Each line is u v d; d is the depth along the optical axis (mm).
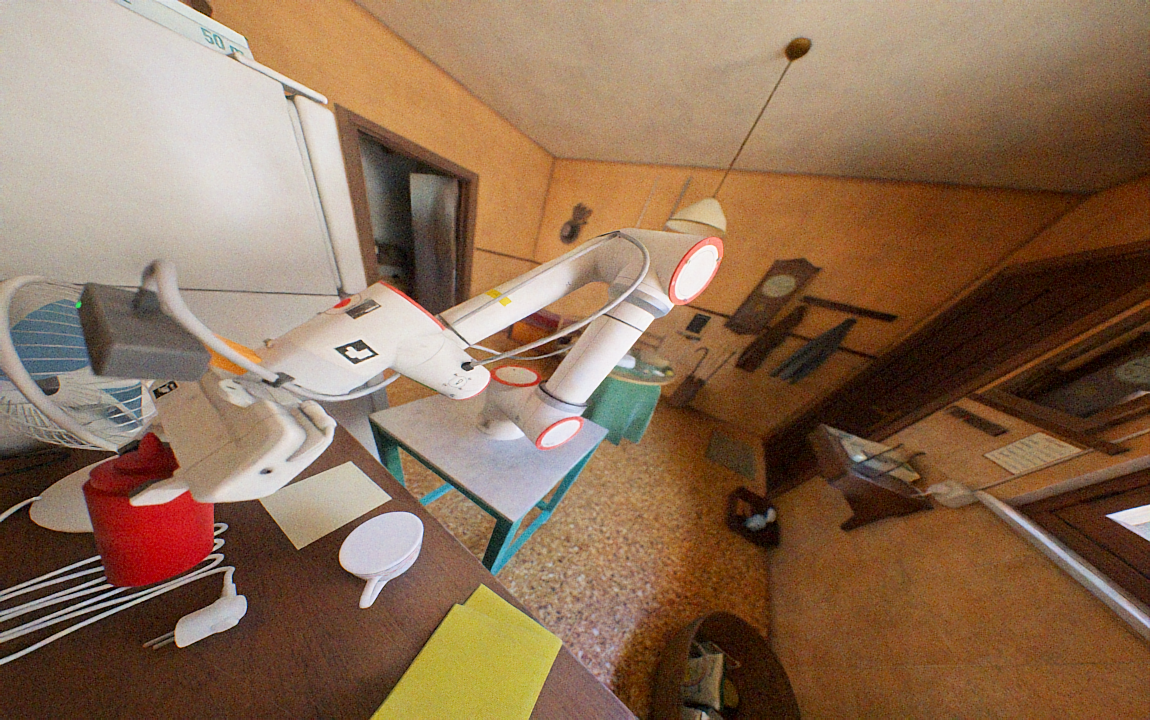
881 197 1678
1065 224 1326
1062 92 912
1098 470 643
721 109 1417
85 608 274
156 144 362
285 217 487
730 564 1285
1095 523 610
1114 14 699
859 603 866
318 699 260
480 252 2759
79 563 301
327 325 216
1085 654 492
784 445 2159
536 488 520
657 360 1904
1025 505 728
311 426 201
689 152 1928
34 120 304
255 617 299
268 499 413
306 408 209
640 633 945
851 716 691
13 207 323
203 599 302
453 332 378
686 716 722
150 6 329
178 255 430
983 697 549
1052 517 670
